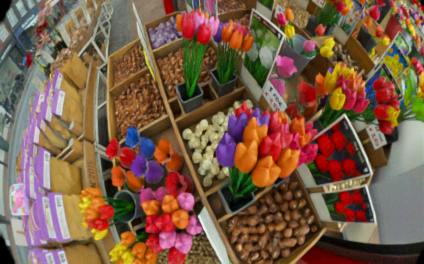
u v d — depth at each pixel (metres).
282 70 0.478
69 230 0.264
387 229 0.263
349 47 0.585
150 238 0.237
